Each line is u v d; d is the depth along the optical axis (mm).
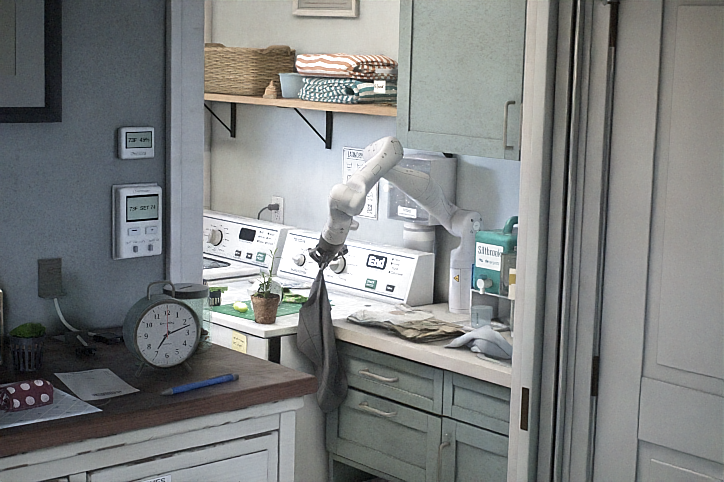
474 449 3649
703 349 2730
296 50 5041
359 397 3990
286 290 4470
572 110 2890
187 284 2038
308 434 4100
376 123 4733
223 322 4088
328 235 3825
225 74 4974
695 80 2692
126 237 2166
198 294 1989
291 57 4979
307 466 4114
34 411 1677
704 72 2674
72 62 2089
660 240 2794
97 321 2180
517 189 4251
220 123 5453
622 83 2827
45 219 2093
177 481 1773
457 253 4217
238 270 4773
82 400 1735
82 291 2154
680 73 2718
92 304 2170
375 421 3954
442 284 4546
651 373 2839
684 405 2774
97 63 2118
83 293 2156
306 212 5075
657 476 2844
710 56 2661
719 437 2716
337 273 4573
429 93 4045
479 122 3897
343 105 4448
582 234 2924
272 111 5184
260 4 5186
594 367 2932
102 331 2139
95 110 2127
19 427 1610
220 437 1818
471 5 3883
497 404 3569
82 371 1881
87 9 2094
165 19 2192
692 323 2745
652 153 2784
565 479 3013
